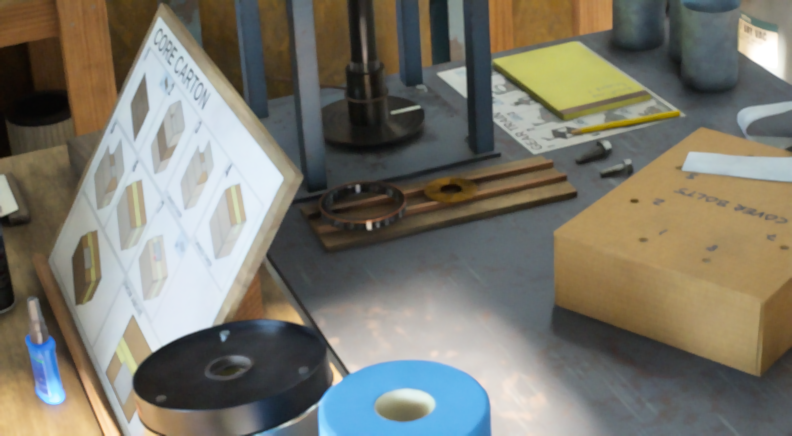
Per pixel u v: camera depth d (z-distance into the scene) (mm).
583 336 1678
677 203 1730
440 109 2153
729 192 1744
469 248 1847
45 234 1928
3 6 3039
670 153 1831
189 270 1525
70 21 3106
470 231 1880
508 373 1627
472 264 1816
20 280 1836
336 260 1839
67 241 1807
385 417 1157
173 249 1568
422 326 1711
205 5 3814
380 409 1150
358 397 1146
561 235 1687
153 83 1729
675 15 2237
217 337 1373
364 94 2058
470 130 2033
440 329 1704
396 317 1729
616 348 1655
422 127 2109
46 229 1938
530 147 2056
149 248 1615
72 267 1773
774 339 1596
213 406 1258
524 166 1977
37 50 3665
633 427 1537
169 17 1748
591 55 2272
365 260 1836
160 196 1629
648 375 1610
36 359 1602
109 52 3162
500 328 1700
